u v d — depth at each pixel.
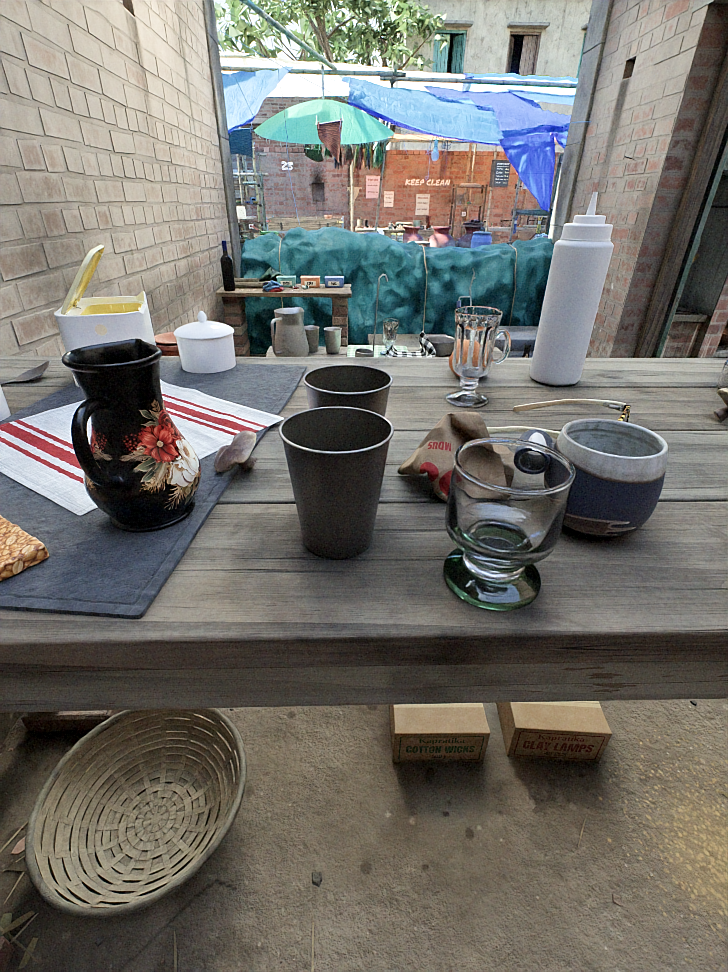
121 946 0.941
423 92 5.895
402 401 0.727
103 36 1.840
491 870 1.054
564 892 1.023
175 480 0.408
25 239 1.388
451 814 1.149
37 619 0.343
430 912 0.991
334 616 0.349
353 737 1.311
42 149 1.466
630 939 0.959
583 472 0.397
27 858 0.943
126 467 0.388
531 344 3.423
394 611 0.354
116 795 1.167
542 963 0.927
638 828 1.129
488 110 4.521
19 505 0.462
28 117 1.403
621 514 0.398
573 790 1.200
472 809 1.159
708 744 1.307
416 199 10.653
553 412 0.695
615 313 3.163
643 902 1.010
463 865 1.062
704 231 3.644
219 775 1.176
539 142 3.873
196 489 0.442
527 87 6.257
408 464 0.499
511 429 0.570
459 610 0.356
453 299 3.744
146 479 0.392
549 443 0.442
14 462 0.533
